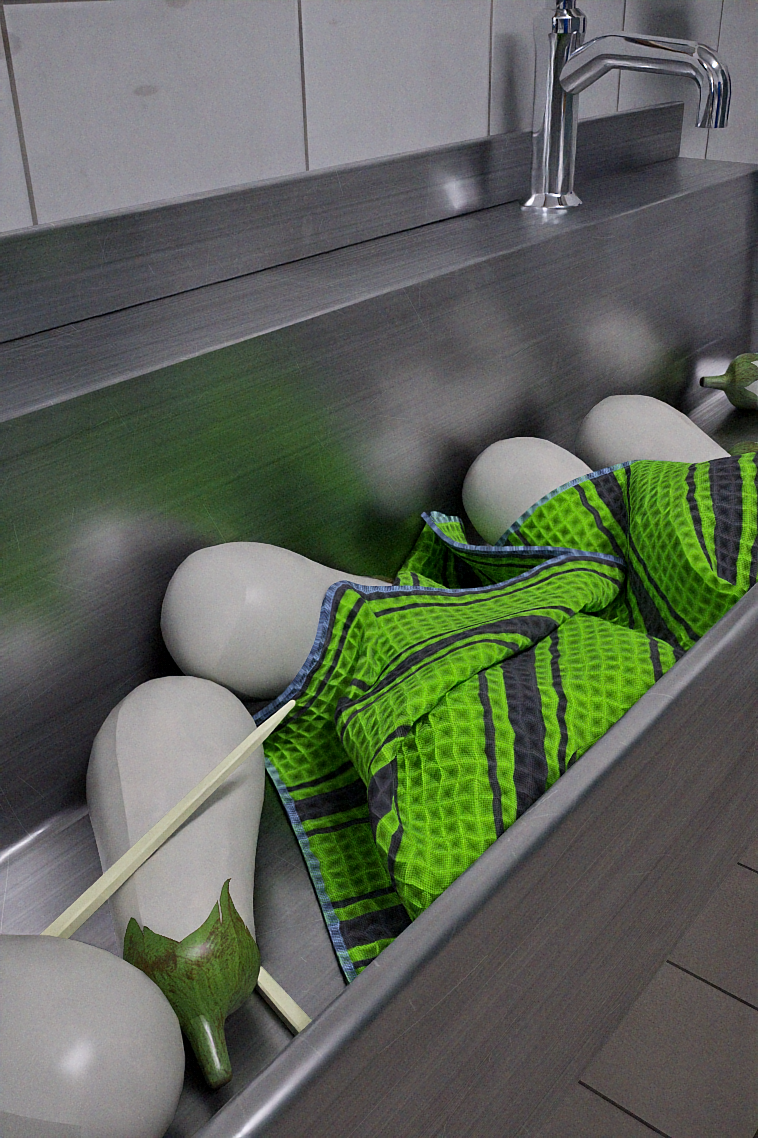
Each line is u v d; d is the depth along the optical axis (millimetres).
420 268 640
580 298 757
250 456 541
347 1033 173
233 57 594
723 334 961
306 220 659
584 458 727
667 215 833
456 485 685
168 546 511
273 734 510
